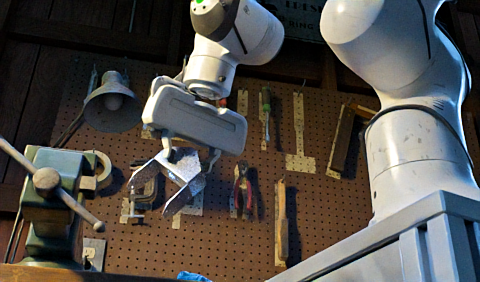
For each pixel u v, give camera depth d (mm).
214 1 879
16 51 1997
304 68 2191
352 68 691
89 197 1007
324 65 2184
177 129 960
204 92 1036
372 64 664
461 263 307
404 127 607
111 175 1691
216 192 1738
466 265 309
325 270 412
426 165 575
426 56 675
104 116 1459
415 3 650
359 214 1809
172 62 2008
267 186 1788
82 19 2139
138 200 1626
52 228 906
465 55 2366
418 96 685
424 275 323
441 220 321
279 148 1873
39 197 834
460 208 329
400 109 621
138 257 1579
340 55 677
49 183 811
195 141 1014
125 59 1925
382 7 626
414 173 573
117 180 1686
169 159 966
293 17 2257
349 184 1860
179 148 985
